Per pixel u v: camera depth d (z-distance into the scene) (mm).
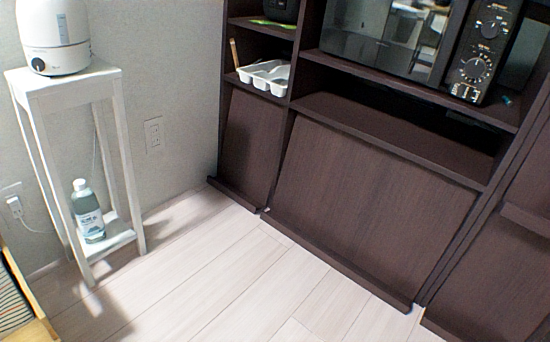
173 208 1164
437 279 857
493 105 710
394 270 937
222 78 1110
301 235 1089
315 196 1052
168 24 869
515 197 642
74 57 575
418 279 896
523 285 723
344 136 941
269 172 1150
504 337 772
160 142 1032
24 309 707
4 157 674
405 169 853
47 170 618
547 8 750
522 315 734
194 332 791
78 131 800
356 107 988
